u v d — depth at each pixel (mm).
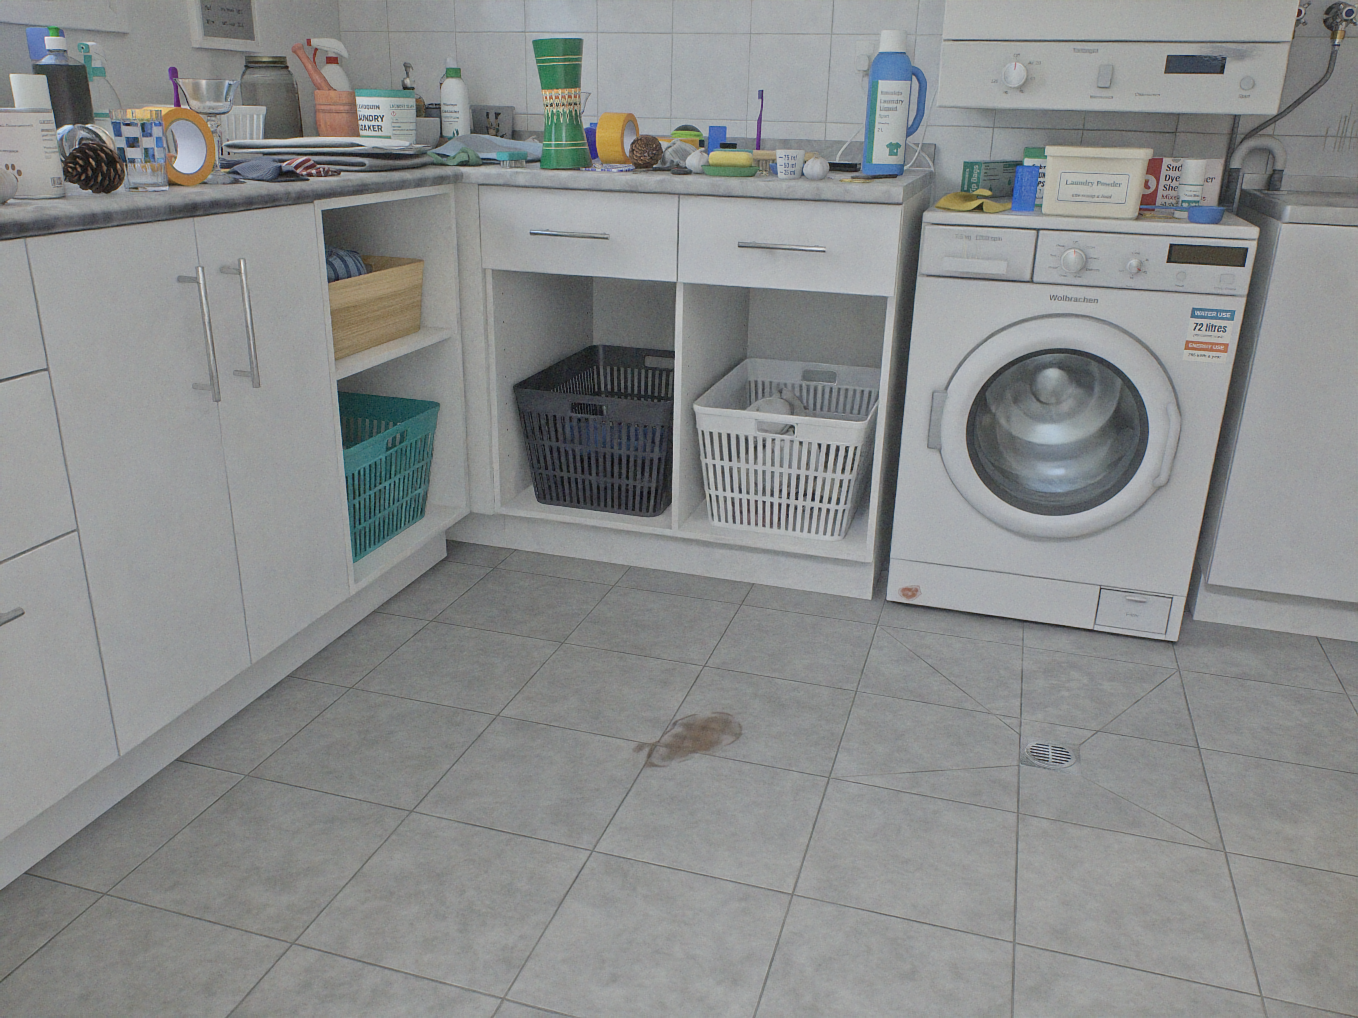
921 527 2345
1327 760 1889
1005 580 2332
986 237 2112
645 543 2585
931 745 1905
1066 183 2079
